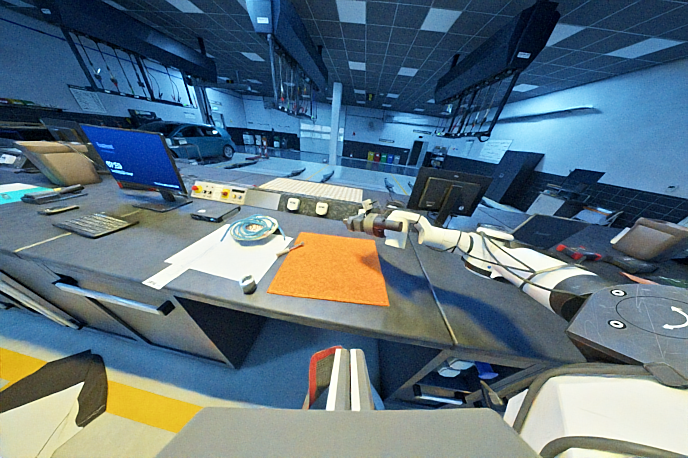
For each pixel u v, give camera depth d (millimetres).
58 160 903
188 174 1478
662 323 132
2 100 3602
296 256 666
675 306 134
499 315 523
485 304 558
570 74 3585
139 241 626
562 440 94
